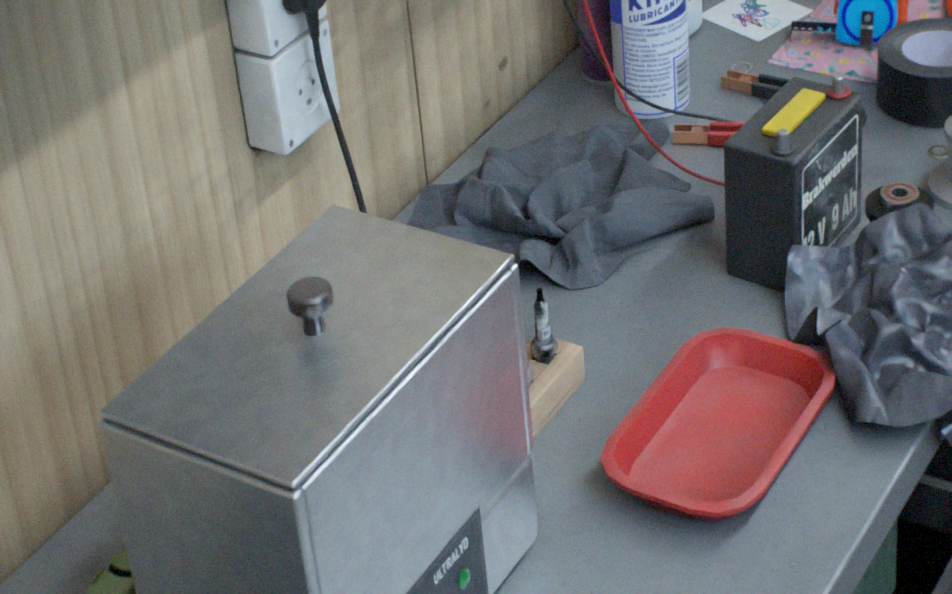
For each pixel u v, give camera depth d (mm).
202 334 1284
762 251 1689
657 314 1689
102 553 1499
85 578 1477
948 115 1894
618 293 1722
